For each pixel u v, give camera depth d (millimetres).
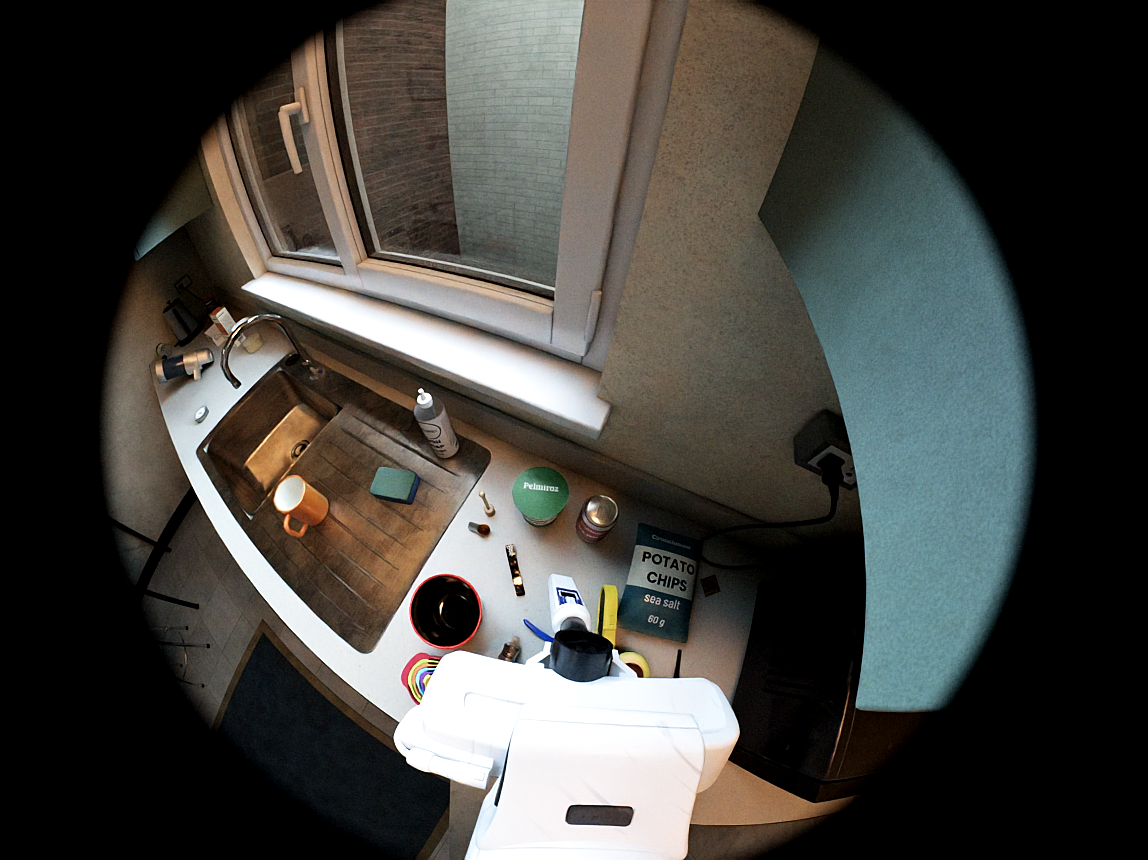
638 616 460
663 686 157
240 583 987
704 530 594
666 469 530
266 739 559
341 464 588
